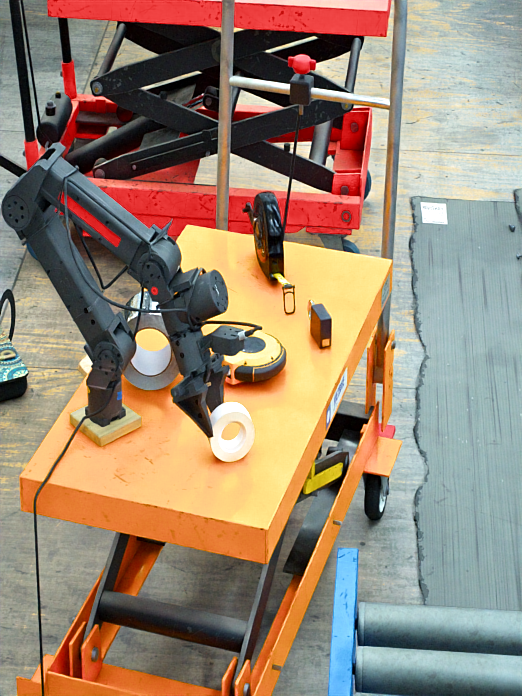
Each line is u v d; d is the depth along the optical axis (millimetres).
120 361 3289
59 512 3253
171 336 3247
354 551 2692
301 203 4897
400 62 3885
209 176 5510
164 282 3195
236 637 3411
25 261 5087
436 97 5976
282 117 4876
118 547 3547
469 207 5367
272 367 3475
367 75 6106
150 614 3454
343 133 5261
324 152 5019
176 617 3443
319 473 3678
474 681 2483
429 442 4411
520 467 4334
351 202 4886
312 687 3723
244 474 3264
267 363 3477
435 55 6244
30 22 6424
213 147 4914
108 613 3475
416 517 4174
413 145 5694
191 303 3203
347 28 4698
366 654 2500
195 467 3279
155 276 3196
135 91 4912
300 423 3394
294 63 3942
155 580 3988
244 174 5523
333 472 3780
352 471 3920
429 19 6493
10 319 4842
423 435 4434
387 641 2570
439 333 4808
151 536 3214
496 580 3998
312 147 5036
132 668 3761
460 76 6110
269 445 3337
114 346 3281
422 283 5013
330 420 3496
